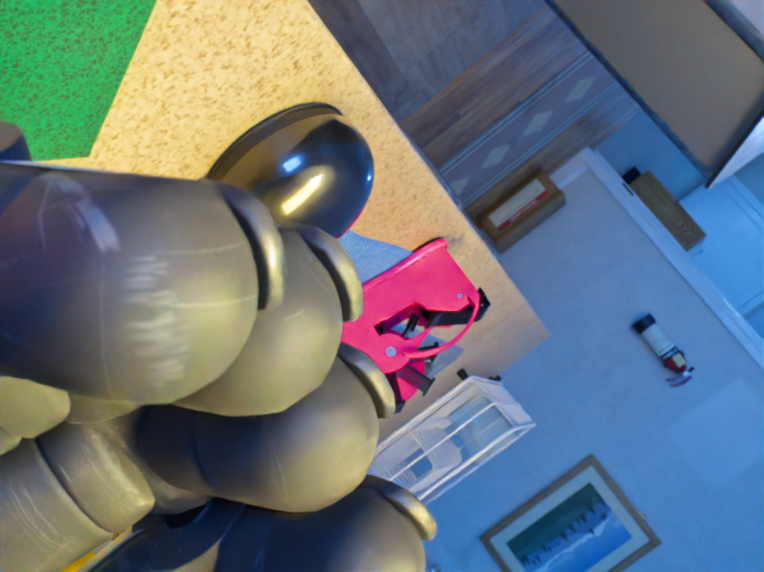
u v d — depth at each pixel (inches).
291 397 3.07
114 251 2.09
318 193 13.52
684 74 55.86
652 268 158.62
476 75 106.17
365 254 22.08
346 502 4.16
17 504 3.93
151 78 11.06
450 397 52.25
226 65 11.80
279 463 3.58
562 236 164.27
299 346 2.95
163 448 3.94
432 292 24.18
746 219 287.53
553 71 120.98
